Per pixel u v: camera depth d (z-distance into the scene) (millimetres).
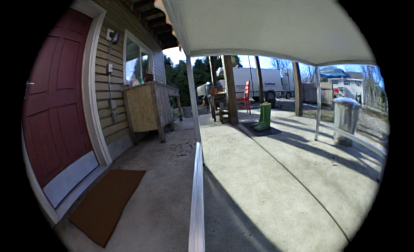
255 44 577
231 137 1446
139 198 561
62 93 418
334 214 165
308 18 160
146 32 1924
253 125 1669
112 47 960
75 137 629
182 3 209
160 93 1529
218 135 1584
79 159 638
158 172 855
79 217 227
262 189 554
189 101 9851
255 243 259
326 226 146
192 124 2473
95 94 820
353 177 235
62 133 451
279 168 693
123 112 1423
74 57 448
